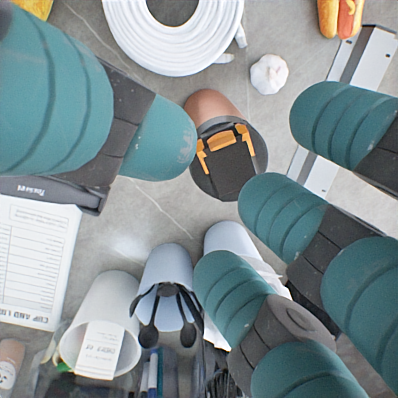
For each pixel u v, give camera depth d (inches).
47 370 27.54
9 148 2.27
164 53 15.83
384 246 3.19
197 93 17.80
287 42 18.01
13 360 24.31
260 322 4.07
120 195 21.25
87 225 22.03
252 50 18.08
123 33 15.51
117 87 3.21
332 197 22.20
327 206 4.07
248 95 19.07
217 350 16.88
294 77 18.80
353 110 3.82
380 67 18.73
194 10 17.11
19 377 27.70
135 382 28.78
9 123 2.13
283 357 3.59
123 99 3.31
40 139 2.47
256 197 4.57
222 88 18.83
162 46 15.71
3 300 24.06
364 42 17.53
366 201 22.48
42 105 2.31
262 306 4.21
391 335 2.65
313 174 20.30
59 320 25.28
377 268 3.00
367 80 18.11
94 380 28.38
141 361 27.73
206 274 4.94
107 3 14.94
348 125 3.82
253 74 17.59
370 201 22.50
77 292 24.32
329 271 3.40
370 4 17.46
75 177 3.44
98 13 16.92
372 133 3.59
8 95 2.05
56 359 25.50
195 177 11.28
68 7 16.74
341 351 18.44
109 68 3.12
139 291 18.95
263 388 3.54
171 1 16.88
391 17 17.78
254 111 19.48
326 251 3.63
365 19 17.75
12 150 2.31
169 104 4.31
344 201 22.38
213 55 15.96
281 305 4.29
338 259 3.36
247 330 4.22
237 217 22.43
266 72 17.09
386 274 2.91
